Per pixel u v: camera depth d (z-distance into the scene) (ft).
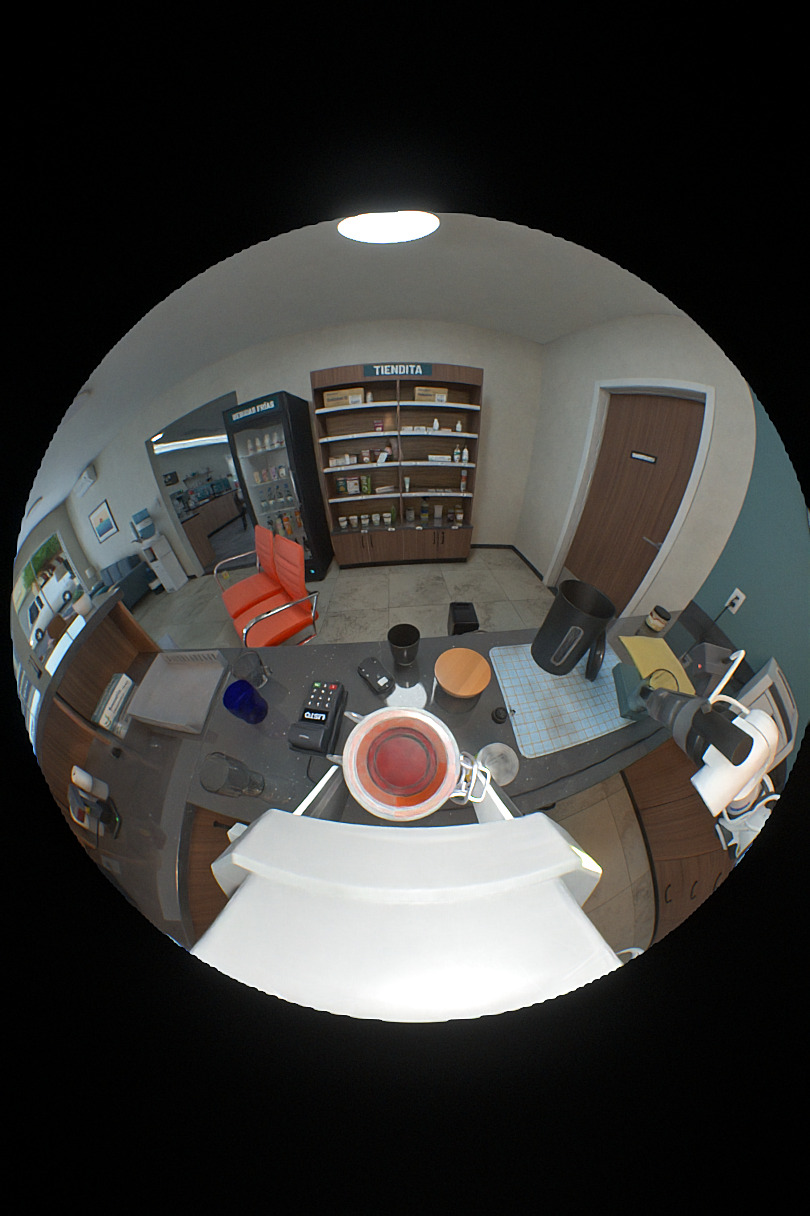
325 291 1.624
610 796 2.492
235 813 0.900
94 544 5.001
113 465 3.285
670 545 2.673
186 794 0.875
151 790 0.763
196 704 1.454
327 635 5.718
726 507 1.302
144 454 3.945
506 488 7.831
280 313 1.967
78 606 0.770
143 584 7.006
